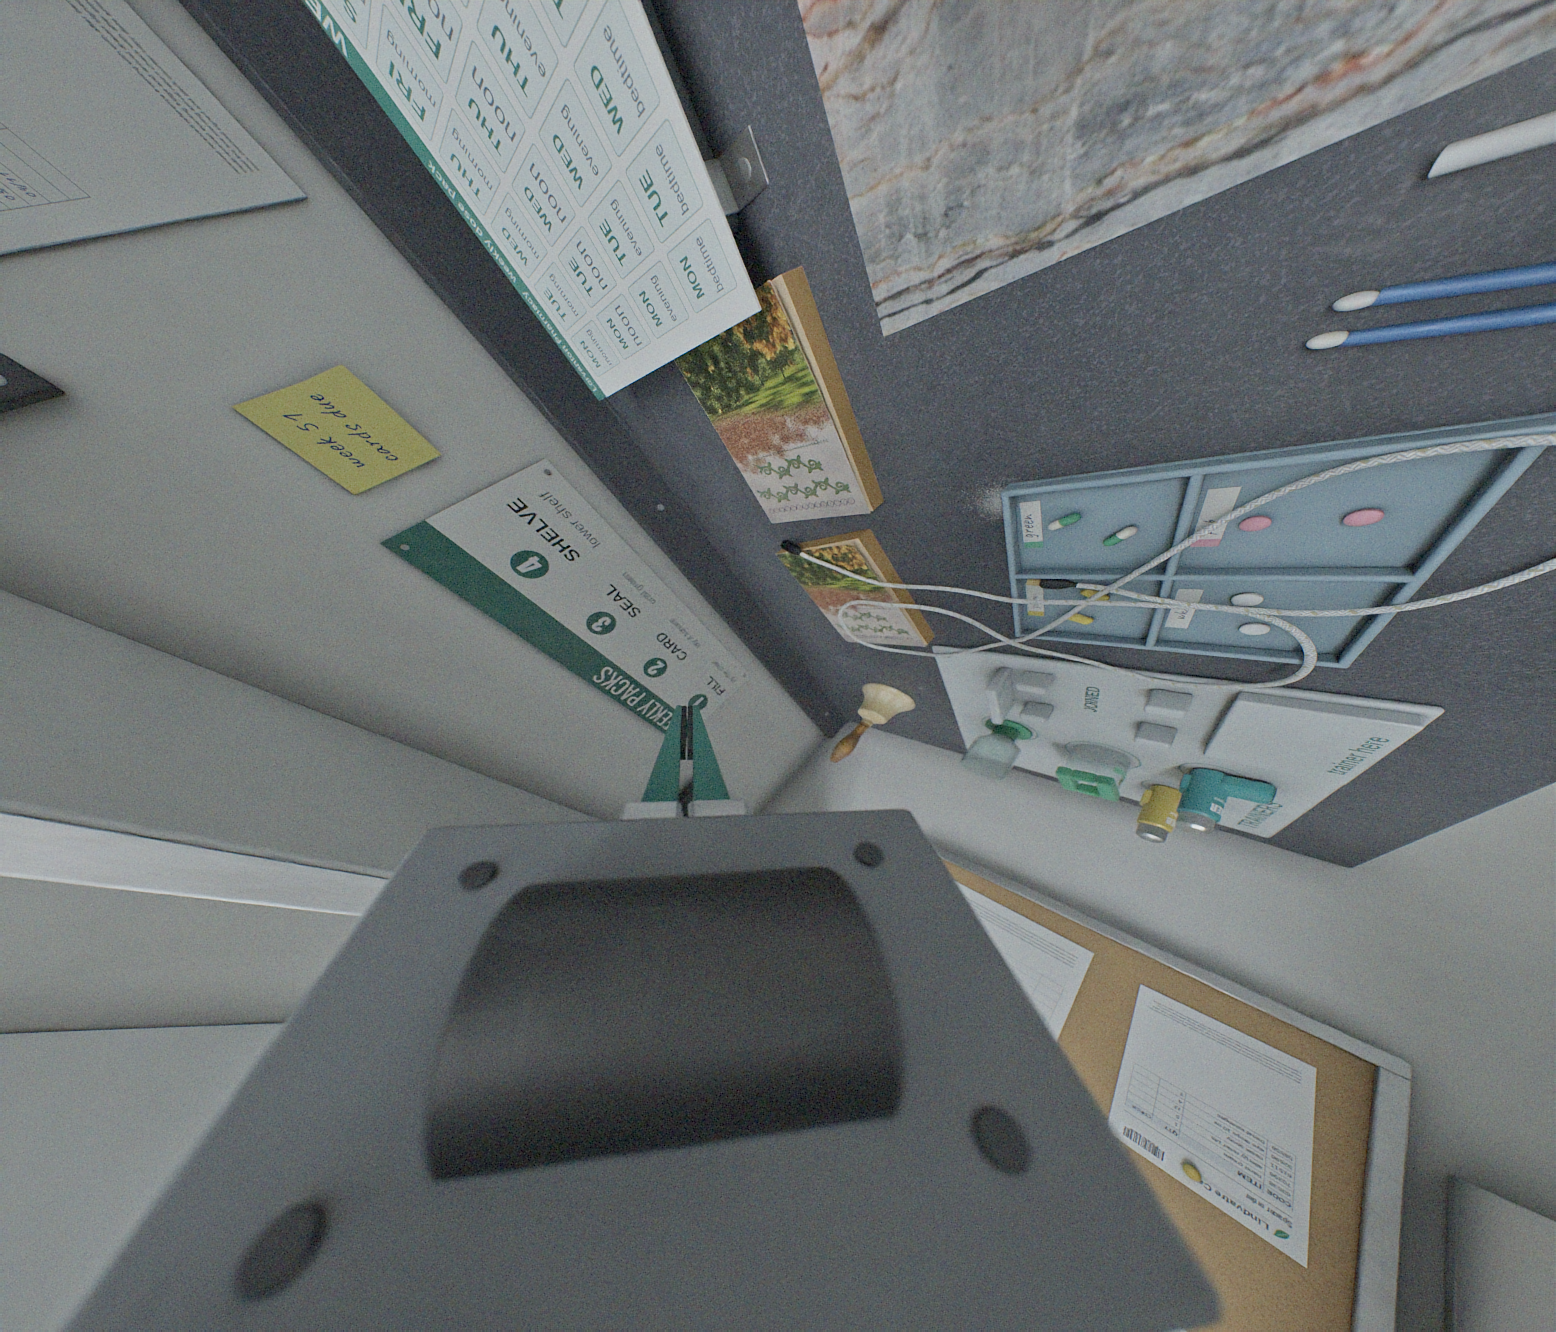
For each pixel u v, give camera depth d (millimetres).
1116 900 479
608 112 171
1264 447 191
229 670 293
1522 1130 299
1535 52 104
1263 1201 309
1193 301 165
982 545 315
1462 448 152
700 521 486
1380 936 387
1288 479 193
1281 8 114
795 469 320
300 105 241
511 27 164
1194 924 440
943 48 145
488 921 72
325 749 267
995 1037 62
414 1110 51
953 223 179
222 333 253
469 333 326
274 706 287
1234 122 130
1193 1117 347
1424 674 237
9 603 219
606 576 447
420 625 357
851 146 175
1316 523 202
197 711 222
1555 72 105
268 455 278
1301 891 428
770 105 178
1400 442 162
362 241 279
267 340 265
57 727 154
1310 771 317
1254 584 239
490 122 197
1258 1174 318
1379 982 369
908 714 660
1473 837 411
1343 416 171
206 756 189
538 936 58
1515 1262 242
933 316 211
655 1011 51
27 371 209
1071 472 240
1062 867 523
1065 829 553
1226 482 206
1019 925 486
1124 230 158
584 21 152
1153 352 183
